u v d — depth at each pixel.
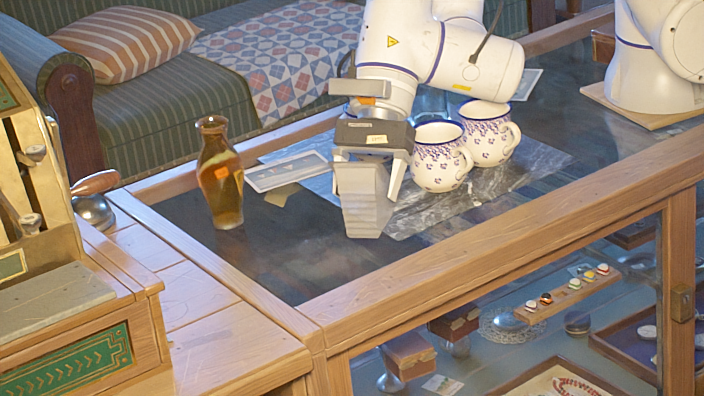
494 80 2.118
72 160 3.717
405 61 2.076
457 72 2.107
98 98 3.953
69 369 1.713
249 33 4.252
